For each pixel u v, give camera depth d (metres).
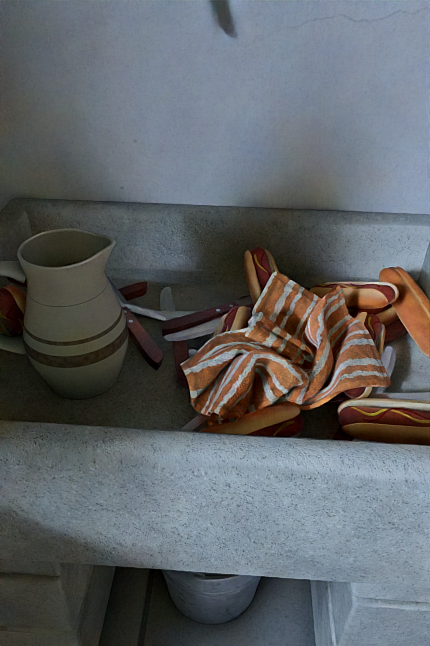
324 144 0.753
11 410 0.586
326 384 0.587
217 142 0.761
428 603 0.637
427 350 0.659
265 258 0.710
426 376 0.642
